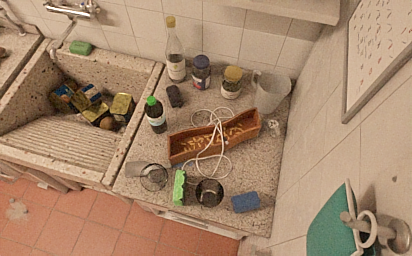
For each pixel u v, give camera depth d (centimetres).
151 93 115.3
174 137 96.3
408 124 30.1
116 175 99.6
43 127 125.2
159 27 105.1
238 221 88.4
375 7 45.9
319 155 58.2
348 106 47.5
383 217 27.8
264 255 80.4
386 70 36.0
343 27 63.1
